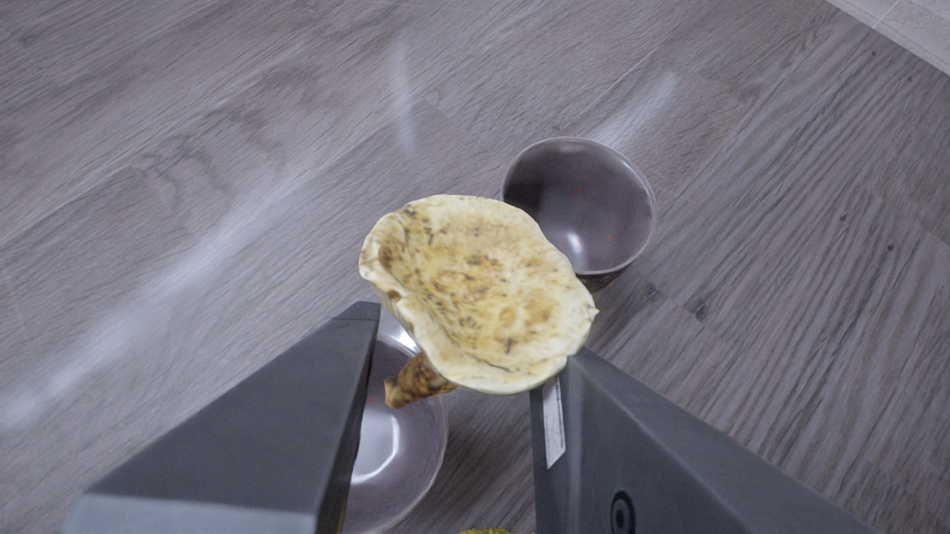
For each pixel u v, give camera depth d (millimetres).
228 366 257
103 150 305
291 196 302
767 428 264
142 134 312
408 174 315
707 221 317
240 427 55
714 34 393
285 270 281
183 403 247
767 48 391
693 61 378
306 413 61
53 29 344
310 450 52
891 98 379
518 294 131
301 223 295
